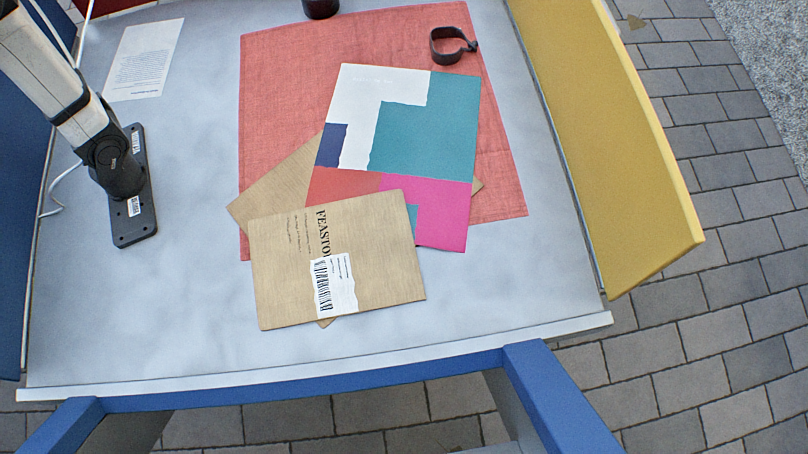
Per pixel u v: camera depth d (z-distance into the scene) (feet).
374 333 1.873
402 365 1.762
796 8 3.464
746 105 4.194
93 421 1.663
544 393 1.419
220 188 2.140
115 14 5.003
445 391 3.351
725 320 3.420
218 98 2.336
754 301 3.460
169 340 1.883
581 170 1.952
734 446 3.046
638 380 3.298
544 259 1.958
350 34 2.449
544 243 1.984
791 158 3.949
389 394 3.358
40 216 2.121
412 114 2.228
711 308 3.465
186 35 2.527
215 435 3.270
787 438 3.021
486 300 1.905
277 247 1.992
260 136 2.231
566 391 1.405
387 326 1.882
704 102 4.212
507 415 1.896
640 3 4.730
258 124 2.258
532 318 1.869
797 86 3.681
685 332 3.409
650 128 1.359
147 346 1.875
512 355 1.682
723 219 3.747
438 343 1.792
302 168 2.142
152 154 2.230
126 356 1.859
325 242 1.993
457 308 1.898
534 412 1.386
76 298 1.962
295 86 2.334
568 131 2.020
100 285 1.983
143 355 1.860
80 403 1.672
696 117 4.147
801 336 3.316
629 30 4.572
